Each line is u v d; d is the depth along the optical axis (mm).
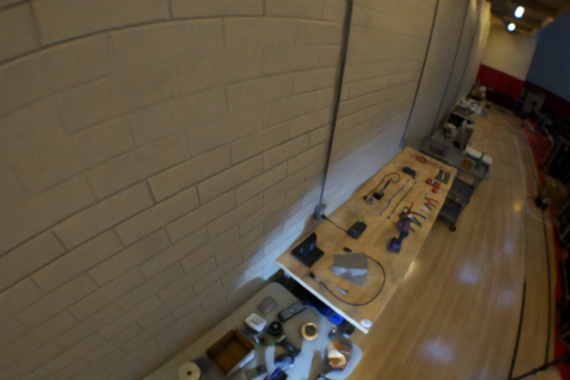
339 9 859
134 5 393
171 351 1168
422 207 1976
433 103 3223
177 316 1061
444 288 2305
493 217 3239
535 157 5462
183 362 1124
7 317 405
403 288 2334
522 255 2600
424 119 3156
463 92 7064
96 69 410
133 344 899
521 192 3867
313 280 1440
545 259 2501
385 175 2371
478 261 2573
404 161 2621
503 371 1474
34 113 345
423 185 2276
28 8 237
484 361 1603
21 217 395
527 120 9290
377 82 1442
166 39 493
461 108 4801
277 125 958
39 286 480
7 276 392
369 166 2101
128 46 436
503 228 3041
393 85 1671
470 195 2620
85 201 525
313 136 1192
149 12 426
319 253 1565
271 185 1129
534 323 1789
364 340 1915
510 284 2255
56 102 374
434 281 2384
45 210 443
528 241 2807
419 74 2064
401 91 1868
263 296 1506
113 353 819
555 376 622
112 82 452
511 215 3288
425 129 3566
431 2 1533
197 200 835
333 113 1226
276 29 709
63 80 365
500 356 1602
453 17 2253
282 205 1292
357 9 938
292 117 1002
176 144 669
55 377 594
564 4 2816
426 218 1901
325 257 1580
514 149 5661
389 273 1483
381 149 2147
